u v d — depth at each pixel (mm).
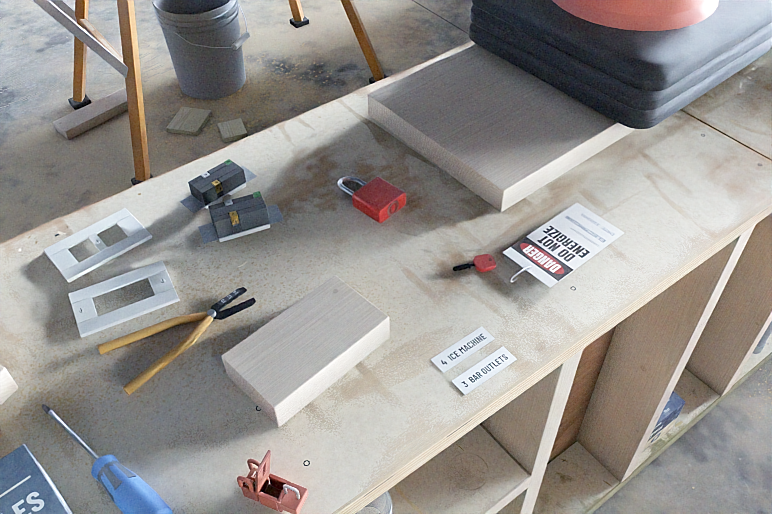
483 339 803
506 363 780
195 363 786
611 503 1652
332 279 818
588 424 1645
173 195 978
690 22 1022
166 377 774
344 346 753
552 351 792
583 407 1601
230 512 669
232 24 2646
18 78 2916
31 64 2989
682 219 934
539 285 858
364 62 2968
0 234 2290
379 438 720
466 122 1022
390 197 935
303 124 1087
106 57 2189
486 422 1179
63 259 891
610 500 1657
